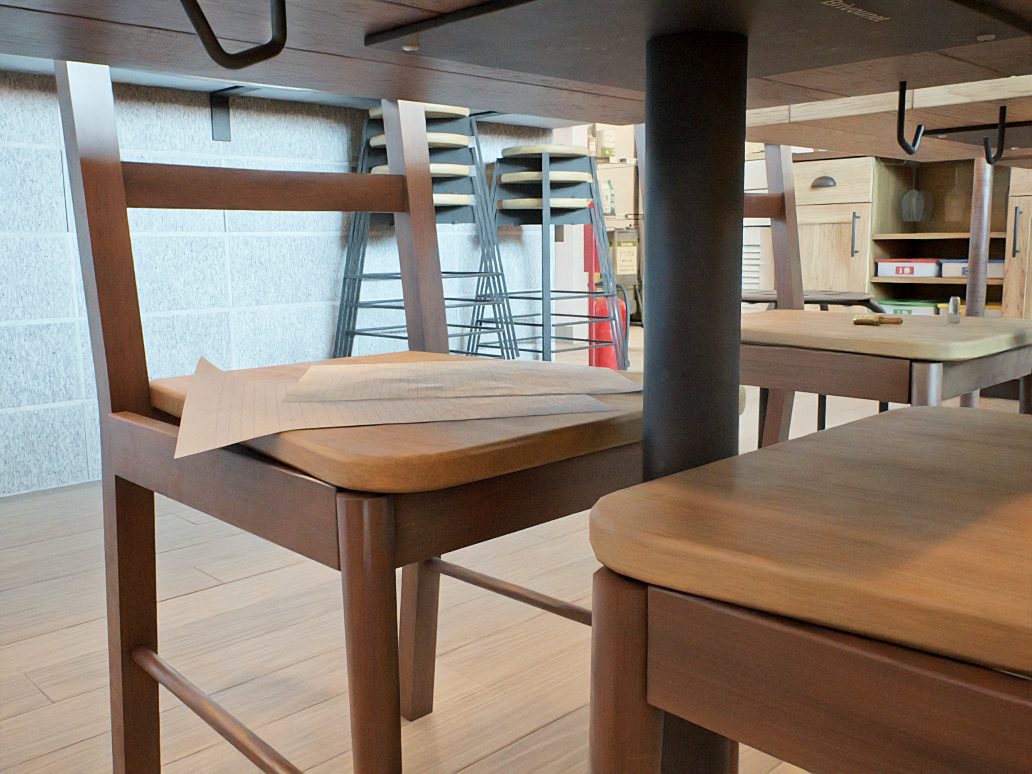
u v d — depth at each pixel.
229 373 0.867
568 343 5.276
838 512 0.405
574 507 0.667
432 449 0.541
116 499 0.811
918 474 0.468
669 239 0.552
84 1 0.471
